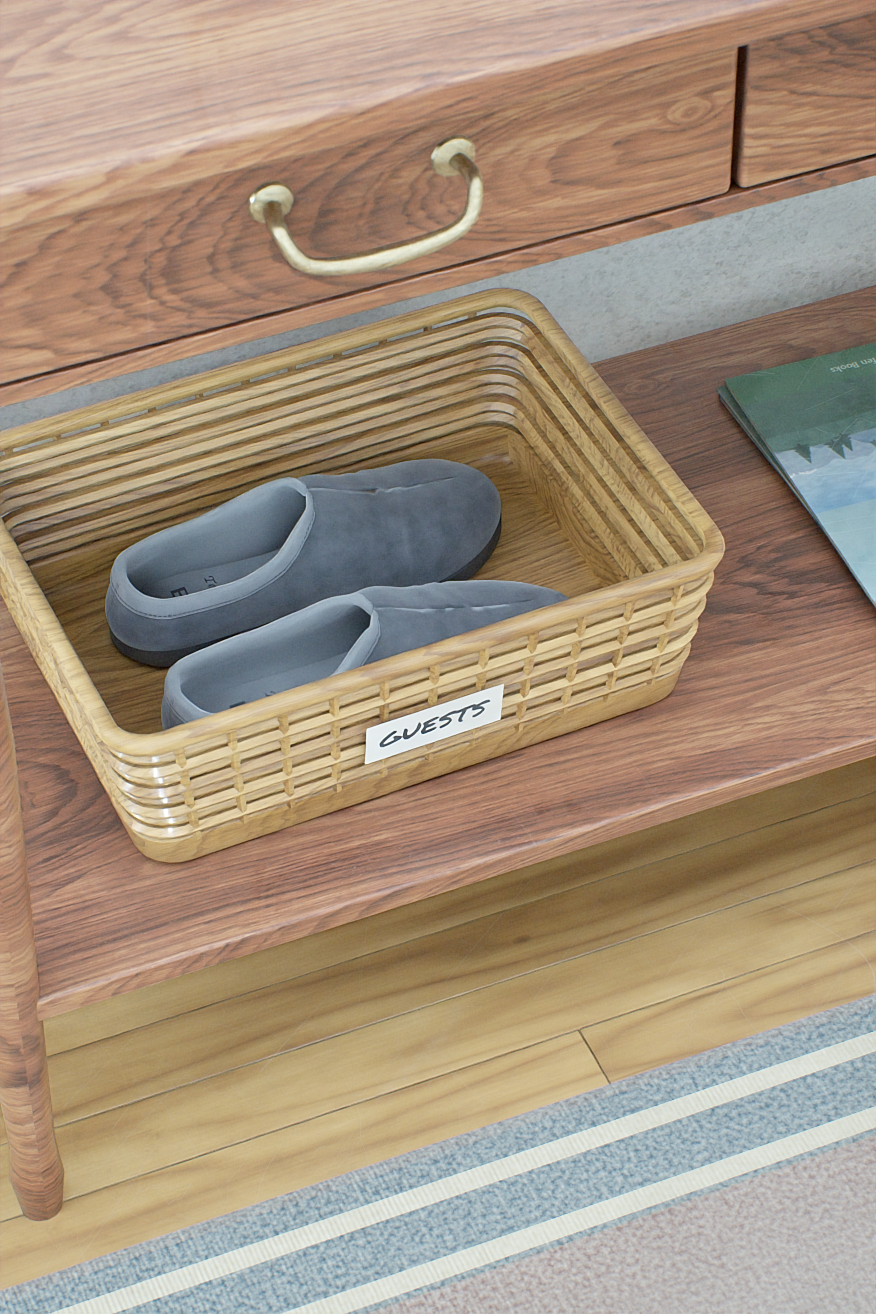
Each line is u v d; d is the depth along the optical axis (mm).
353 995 2232
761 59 1710
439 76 1591
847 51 1729
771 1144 2136
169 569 2192
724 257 2458
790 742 2115
